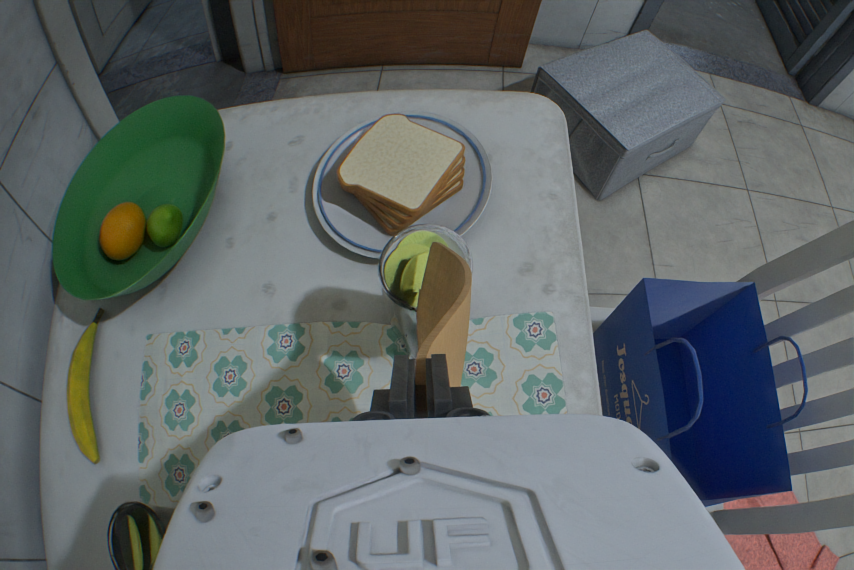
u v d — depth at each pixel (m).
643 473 0.095
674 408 0.844
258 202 0.473
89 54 0.887
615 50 1.315
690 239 1.496
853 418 1.509
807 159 1.782
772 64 1.928
